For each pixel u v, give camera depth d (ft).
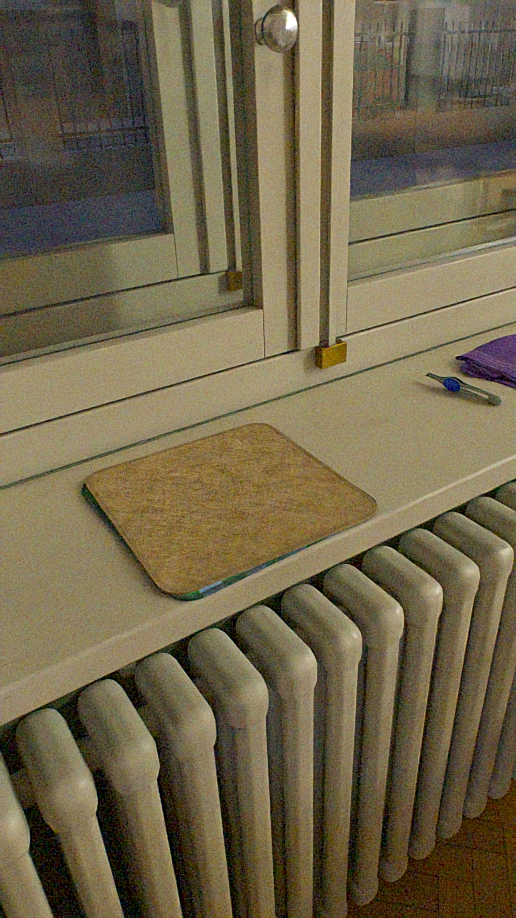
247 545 1.732
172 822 2.594
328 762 2.604
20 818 1.801
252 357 2.360
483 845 4.032
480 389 2.416
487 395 2.398
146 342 2.109
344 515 1.828
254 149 2.057
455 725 3.188
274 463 2.076
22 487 2.041
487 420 2.293
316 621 2.340
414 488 1.953
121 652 1.513
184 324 2.195
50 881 2.627
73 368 2.011
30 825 2.436
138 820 2.037
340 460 2.104
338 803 2.713
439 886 3.844
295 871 2.770
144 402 2.195
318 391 2.543
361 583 2.484
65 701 2.280
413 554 2.688
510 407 2.369
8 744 2.220
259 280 2.263
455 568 2.550
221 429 2.312
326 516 1.827
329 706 2.441
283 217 2.194
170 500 1.923
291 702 2.243
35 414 2.005
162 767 2.420
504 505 2.889
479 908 3.737
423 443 2.175
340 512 1.841
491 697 3.202
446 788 3.418
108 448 2.192
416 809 3.352
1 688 1.382
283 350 2.423
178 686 2.108
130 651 1.527
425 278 2.668
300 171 2.125
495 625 2.820
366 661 2.618
